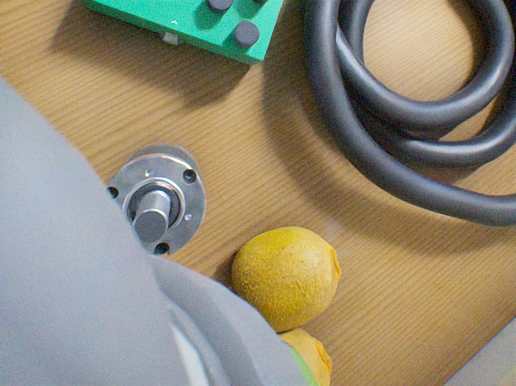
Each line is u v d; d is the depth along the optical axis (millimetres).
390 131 250
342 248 256
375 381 256
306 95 256
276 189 247
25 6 217
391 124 243
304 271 206
